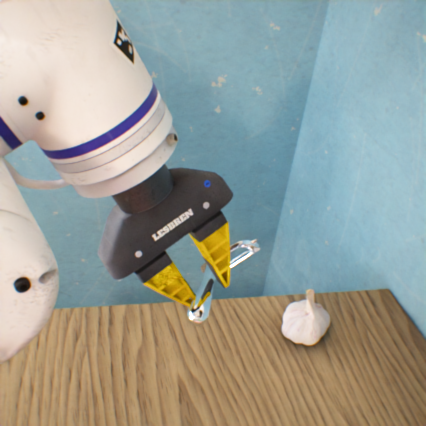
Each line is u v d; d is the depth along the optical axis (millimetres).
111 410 625
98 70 409
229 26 1008
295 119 1138
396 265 847
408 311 821
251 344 731
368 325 788
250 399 660
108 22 413
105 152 435
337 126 1006
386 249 870
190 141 1112
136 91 434
